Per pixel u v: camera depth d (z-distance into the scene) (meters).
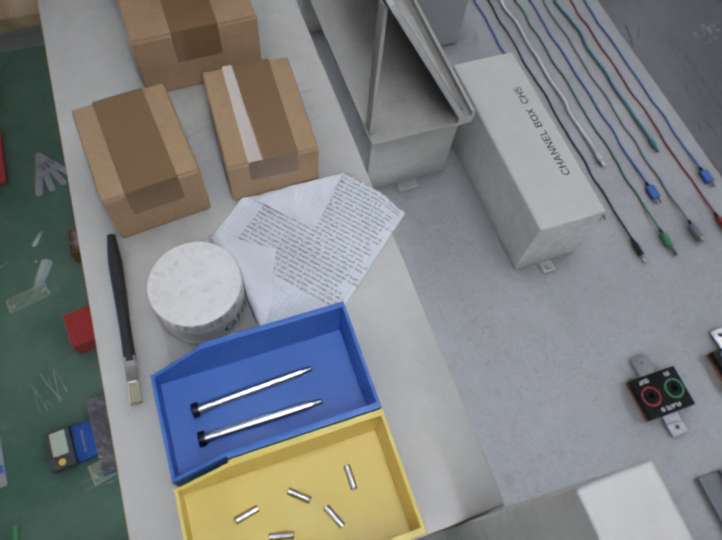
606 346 1.061
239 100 0.608
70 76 0.687
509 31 1.380
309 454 0.518
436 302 1.080
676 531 0.275
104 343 0.555
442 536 0.595
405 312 0.583
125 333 0.549
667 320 1.088
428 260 1.116
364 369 0.496
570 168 1.037
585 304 1.093
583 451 0.980
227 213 0.620
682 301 1.106
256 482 0.506
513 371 1.032
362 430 0.512
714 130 2.322
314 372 0.549
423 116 1.044
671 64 2.460
